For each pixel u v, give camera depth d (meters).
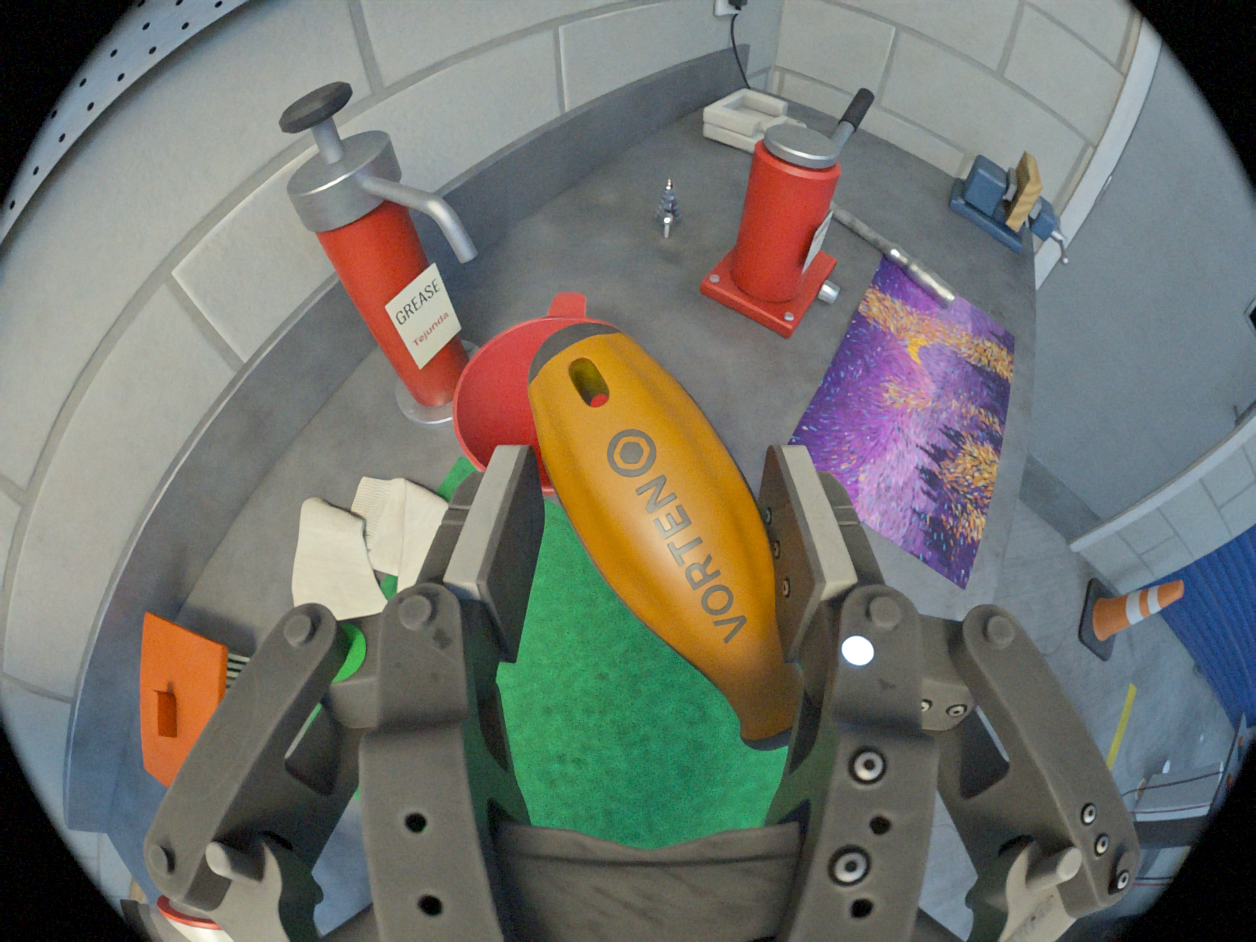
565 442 0.087
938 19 0.463
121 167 0.114
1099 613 1.072
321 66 0.210
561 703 0.306
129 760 0.224
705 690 0.310
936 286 0.452
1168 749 0.748
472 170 0.411
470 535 0.073
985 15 0.379
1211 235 0.266
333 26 0.189
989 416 0.406
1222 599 0.677
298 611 0.058
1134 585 1.052
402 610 0.058
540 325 0.291
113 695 0.222
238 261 0.262
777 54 0.763
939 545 0.351
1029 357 0.447
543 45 0.370
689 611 0.081
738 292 0.440
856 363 0.427
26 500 0.120
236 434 0.326
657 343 0.435
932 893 0.787
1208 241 0.285
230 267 0.258
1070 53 0.299
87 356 0.160
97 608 0.216
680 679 0.313
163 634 0.249
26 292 0.076
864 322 0.450
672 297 0.460
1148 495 0.834
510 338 0.289
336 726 0.062
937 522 0.360
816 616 0.067
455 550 0.071
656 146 0.594
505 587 0.075
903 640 0.054
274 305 0.319
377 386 0.419
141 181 0.139
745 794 0.276
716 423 0.401
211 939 0.055
